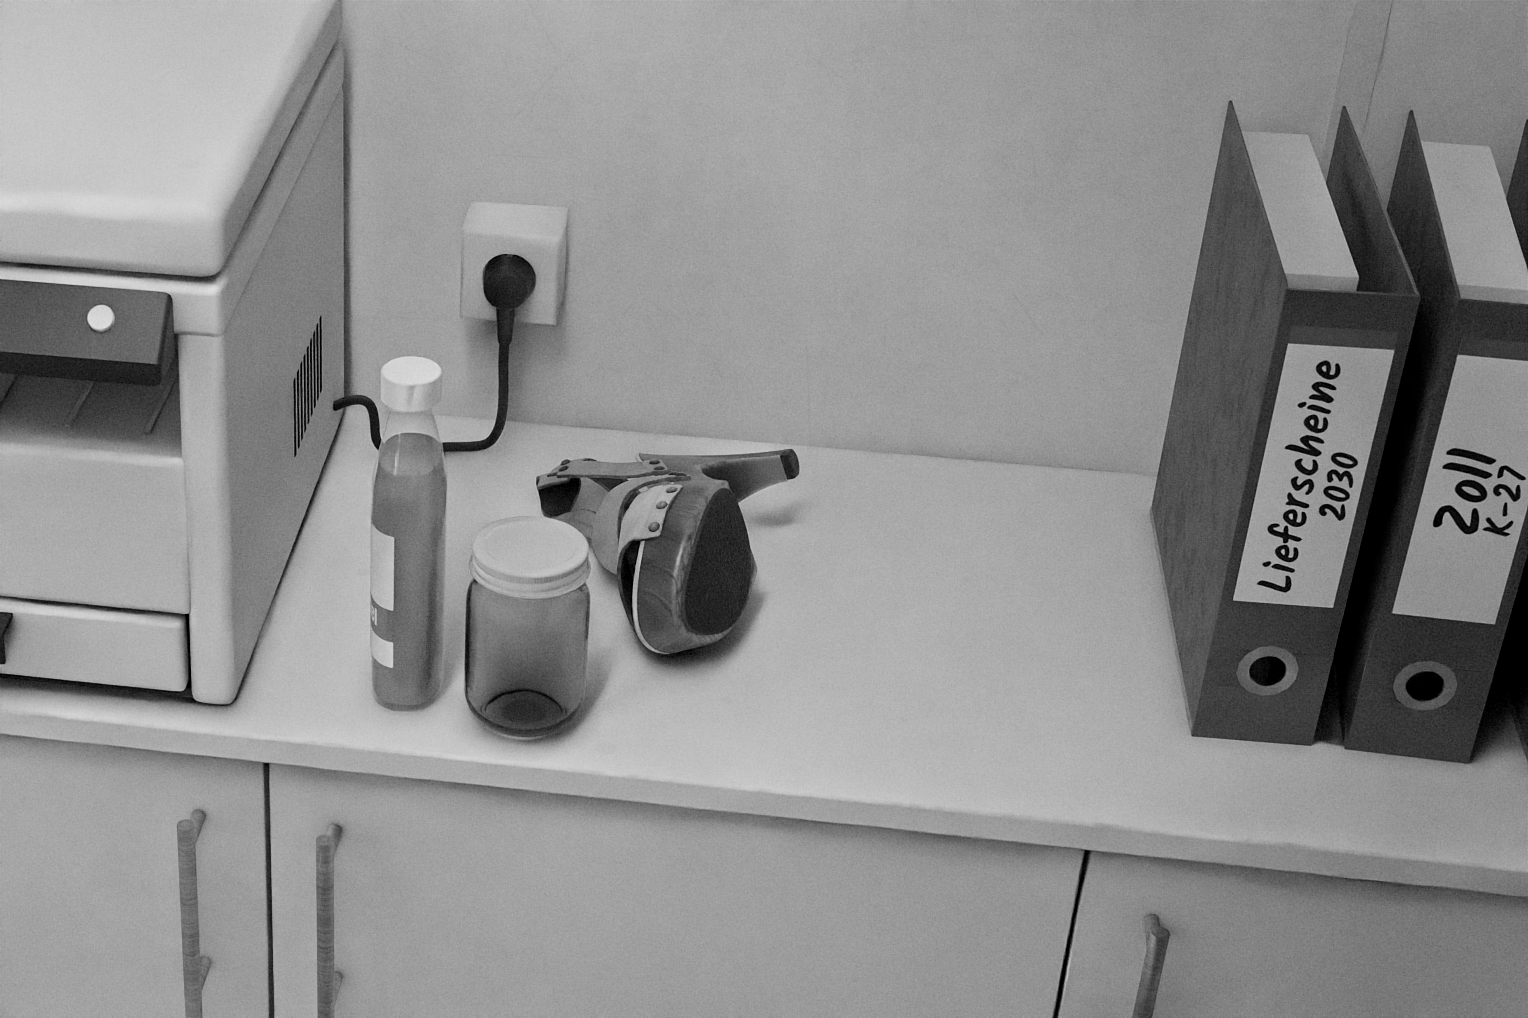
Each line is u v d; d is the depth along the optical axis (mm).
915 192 1972
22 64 1784
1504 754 1751
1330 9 1844
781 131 1966
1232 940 1739
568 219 2036
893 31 1910
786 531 1987
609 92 1975
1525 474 1626
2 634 1764
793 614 1895
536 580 1696
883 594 1915
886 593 1916
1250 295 1694
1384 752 1752
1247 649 1729
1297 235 1675
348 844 1833
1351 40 1851
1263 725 1758
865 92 1938
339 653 1861
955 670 1837
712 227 2017
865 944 1797
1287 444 1645
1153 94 1900
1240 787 1725
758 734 1778
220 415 1674
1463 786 1724
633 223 2028
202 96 1737
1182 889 1725
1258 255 1680
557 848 1801
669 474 1896
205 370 1657
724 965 1829
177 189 1620
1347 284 1630
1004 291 2002
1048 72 1905
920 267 2004
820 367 2064
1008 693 1814
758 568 1945
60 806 1863
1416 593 1685
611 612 1900
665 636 1802
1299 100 1882
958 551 1961
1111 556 1954
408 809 1807
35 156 1662
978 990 1800
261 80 1758
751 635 1874
